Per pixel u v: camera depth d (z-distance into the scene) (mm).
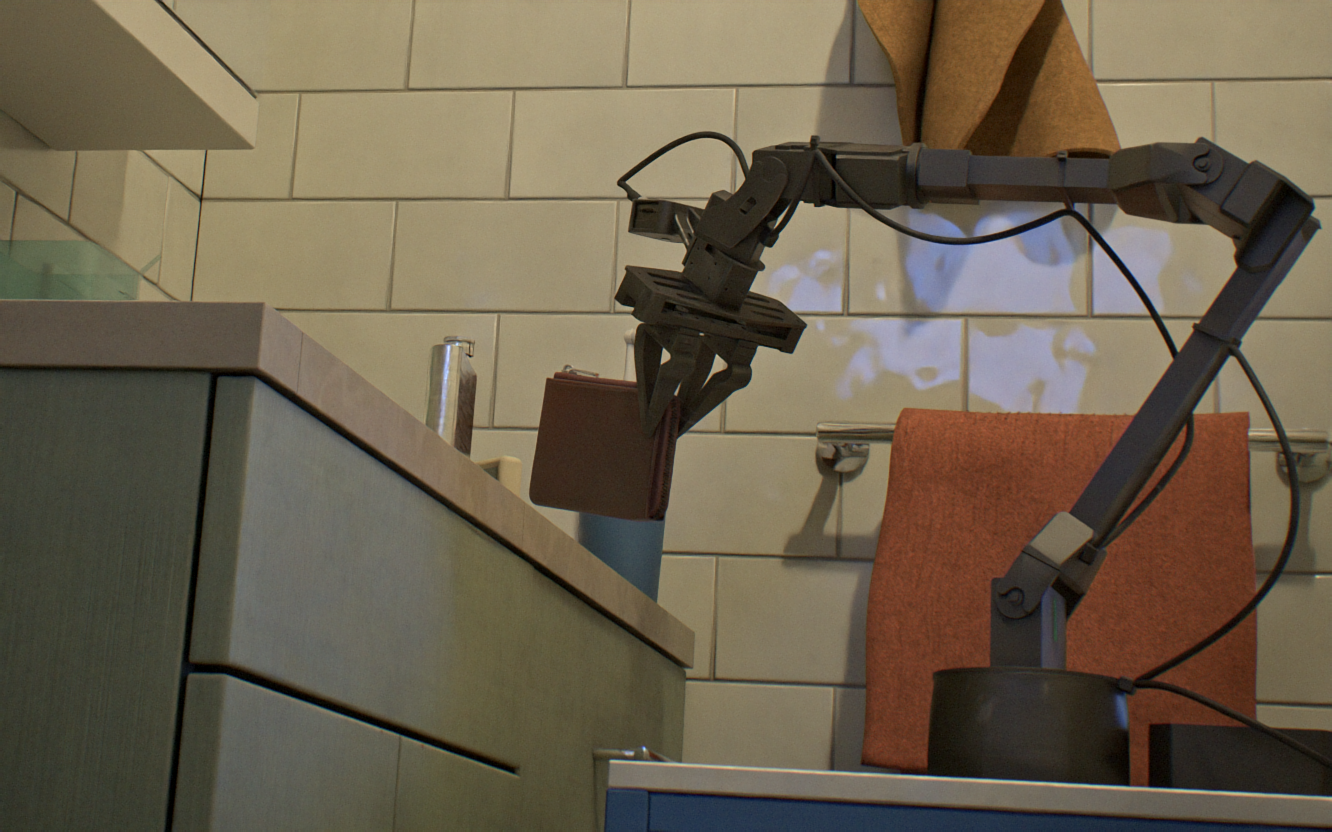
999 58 2160
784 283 2275
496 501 1543
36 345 1173
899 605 2077
